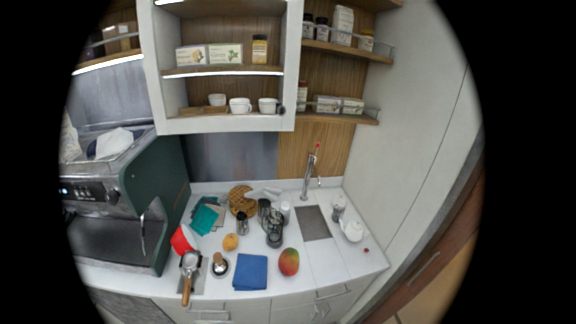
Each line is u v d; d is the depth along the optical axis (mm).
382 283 713
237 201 905
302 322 934
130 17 541
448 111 405
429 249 528
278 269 679
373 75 779
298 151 1006
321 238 818
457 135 380
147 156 528
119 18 528
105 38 548
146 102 738
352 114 800
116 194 400
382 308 806
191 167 954
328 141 1001
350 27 606
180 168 827
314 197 1079
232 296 573
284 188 1114
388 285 665
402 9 518
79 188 385
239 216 839
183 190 855
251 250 749
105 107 696
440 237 512
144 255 533
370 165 856
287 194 1094
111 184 401
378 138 783
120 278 535
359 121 750
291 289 608
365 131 889
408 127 589
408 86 566
